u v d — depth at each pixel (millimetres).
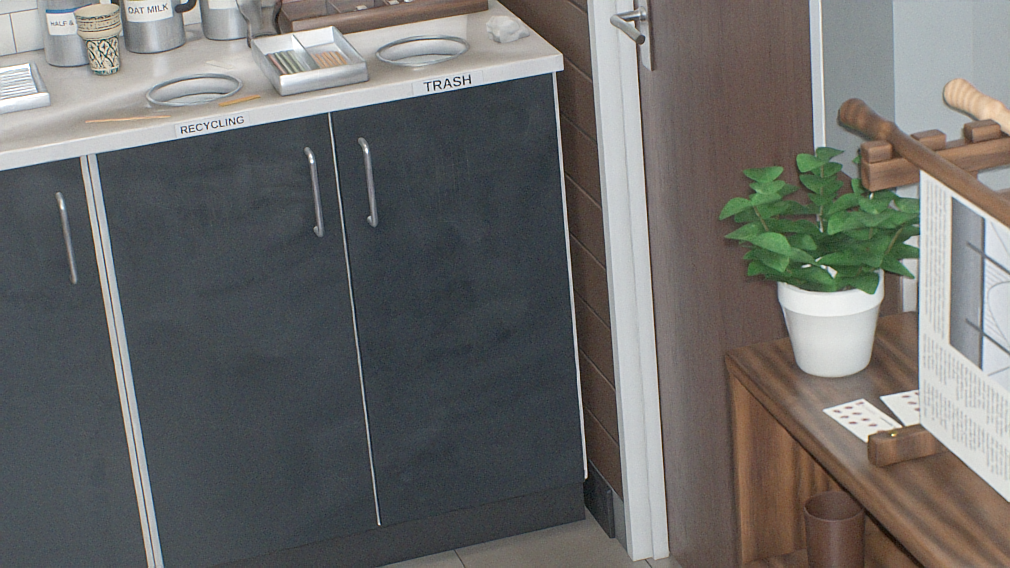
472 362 4006
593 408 4154
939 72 2668
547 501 4211
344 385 3947
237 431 3917
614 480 4114
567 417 4102
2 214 3658
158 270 3771
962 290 2209
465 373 4009
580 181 3958
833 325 2575
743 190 3385
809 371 2625
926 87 2670
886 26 2646
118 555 3933
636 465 4024
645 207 3835
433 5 4064
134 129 3654
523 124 3874
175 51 4030
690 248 3666
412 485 4057
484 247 3933
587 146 3878
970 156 2307
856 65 2749
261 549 4012
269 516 3994
